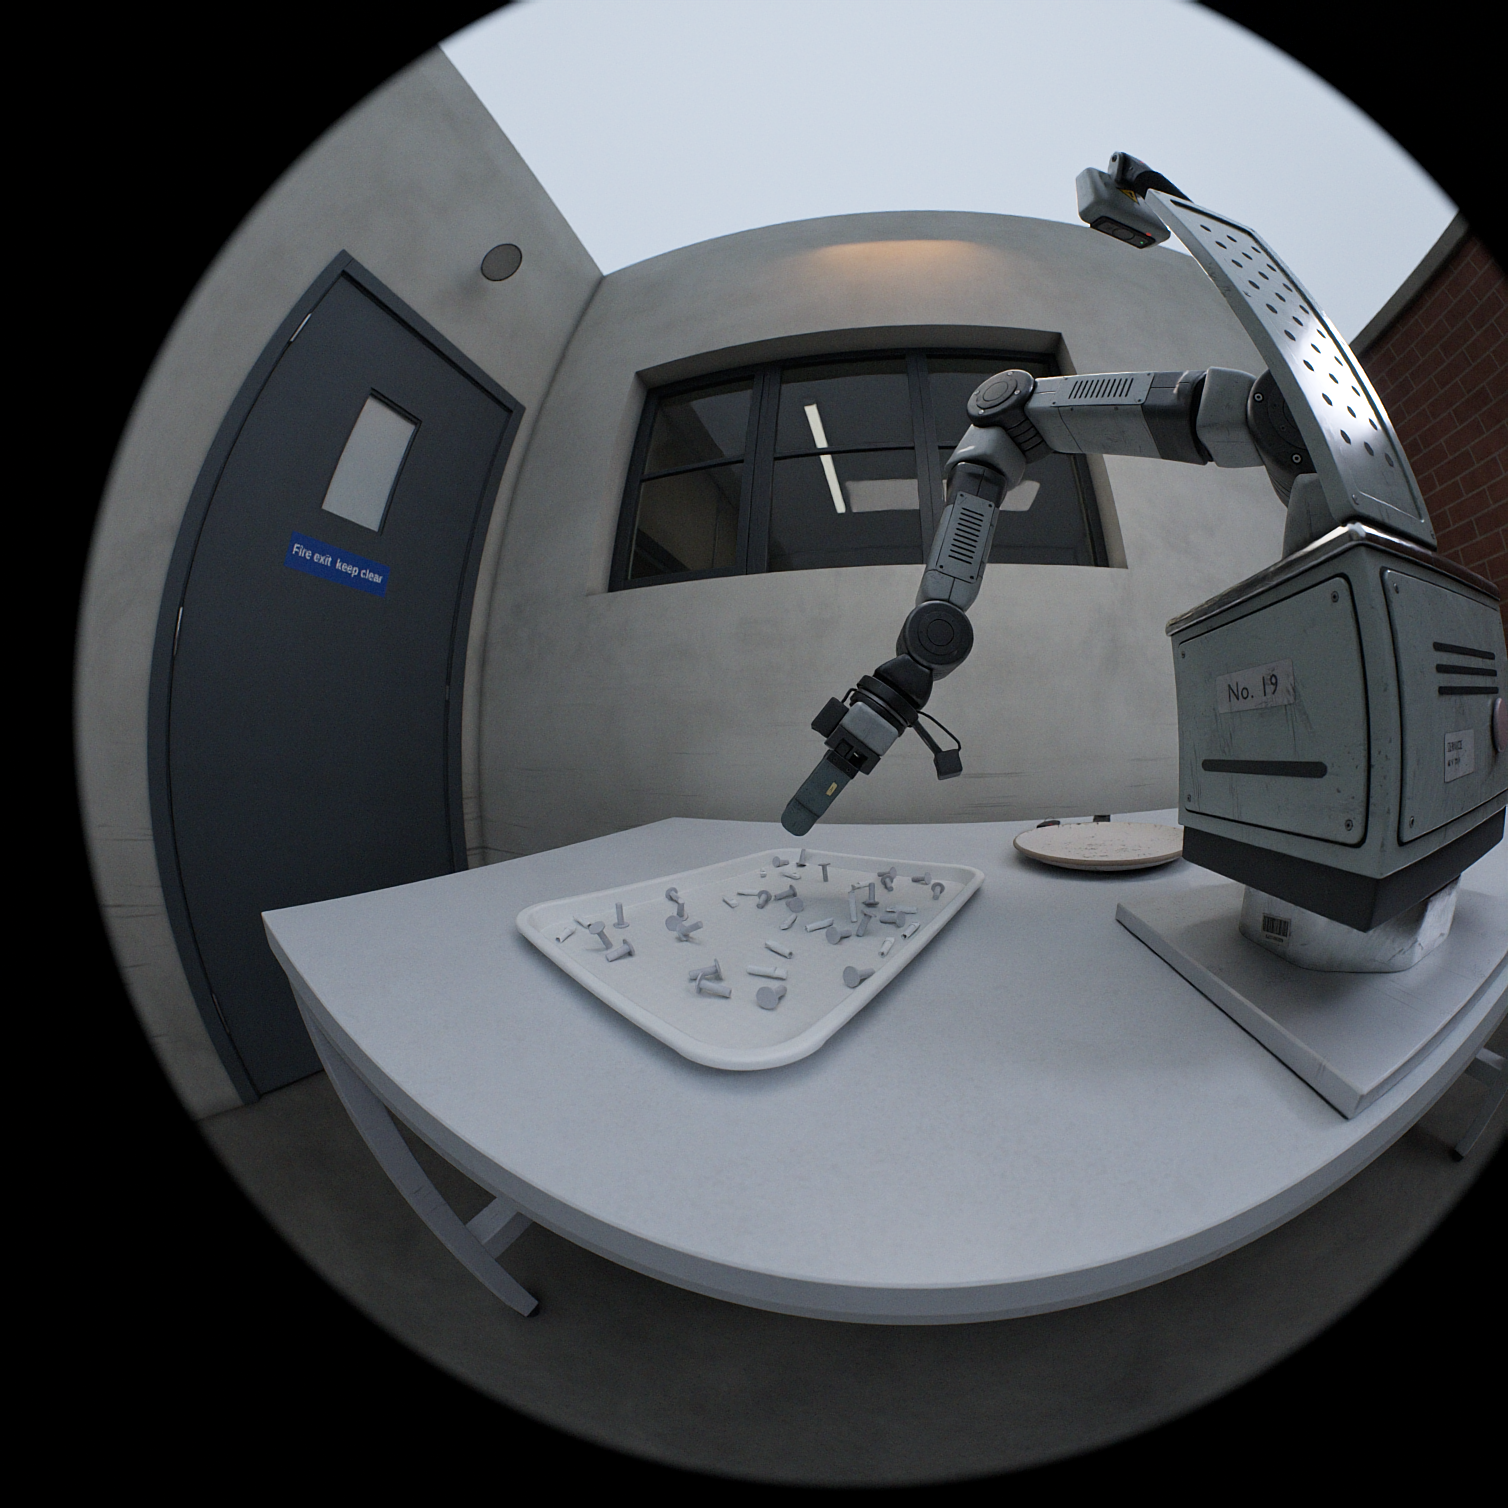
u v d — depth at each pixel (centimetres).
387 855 77.2
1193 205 12.5
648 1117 13.1
